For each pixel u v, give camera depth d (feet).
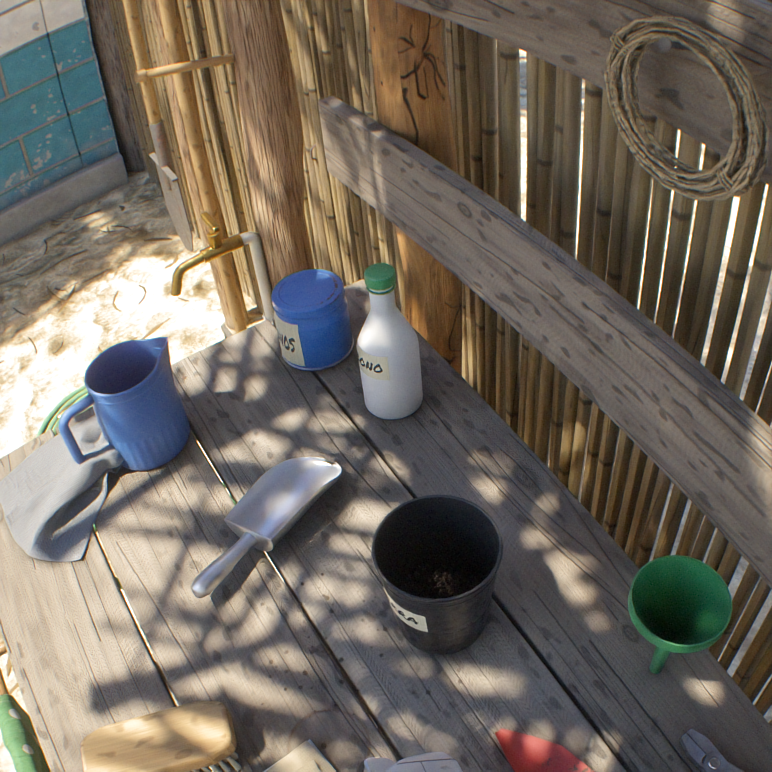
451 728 2.654
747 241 2.190
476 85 2.838
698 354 2.721
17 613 2.938
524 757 2.574
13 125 7.799
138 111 8.159
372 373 3.081
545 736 2.626
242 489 3.163
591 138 2.507
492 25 1.792
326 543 3.020
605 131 2.412
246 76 3.399
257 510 3.069
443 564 2.836
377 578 2.938
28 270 8.548
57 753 2.652
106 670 2.803
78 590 2.974
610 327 2.212
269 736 2.665
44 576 3.014
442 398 3.348
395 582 2.752
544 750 2.585
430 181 2.601
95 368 3.009
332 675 2.764
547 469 3.146
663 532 3.526
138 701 2.740
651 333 2.112
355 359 3.487
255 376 3.468
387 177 2.849
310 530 3.052
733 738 2.586
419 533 2.699
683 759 2.563
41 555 3.041
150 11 5.753
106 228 8.825
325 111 2.953
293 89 3.599
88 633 2.880
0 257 8.808
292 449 3.248
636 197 2.470
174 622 2.888
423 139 2.772
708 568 2.406
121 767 2.462
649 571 2.451
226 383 3.459
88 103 8.210
